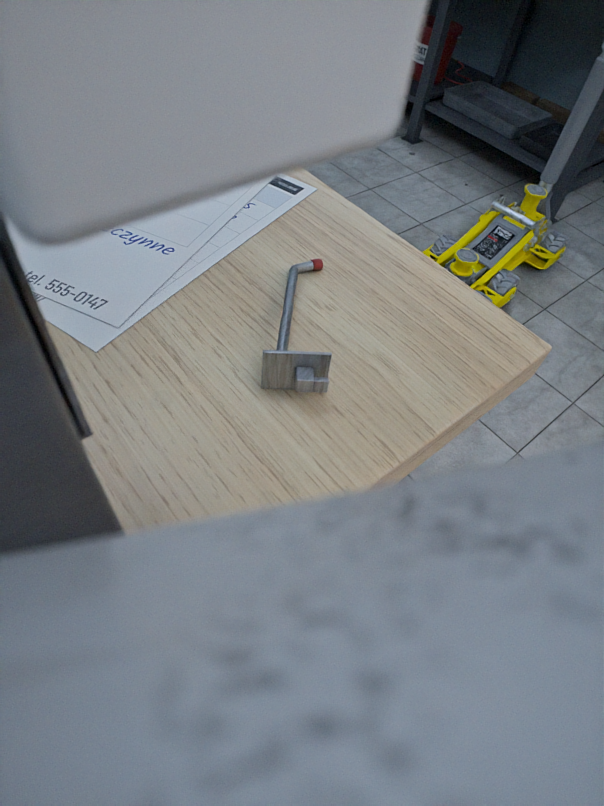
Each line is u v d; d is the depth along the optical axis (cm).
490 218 173.6
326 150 5.7
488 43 260.8
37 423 8.0
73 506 10.2
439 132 254.0
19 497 8.9
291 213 34.2
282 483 21.6
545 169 167.6
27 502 9.2
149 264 29.3
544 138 218.7
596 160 213.0
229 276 29.5
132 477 21.0
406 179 220.1
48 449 8.6
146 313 26.9
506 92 233.5
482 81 239.4
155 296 27.8
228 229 32.2
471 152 244.1
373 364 26.4
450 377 26.4
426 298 30.1
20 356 7.0
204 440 22.5
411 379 26.0
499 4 247.2
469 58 272.6
